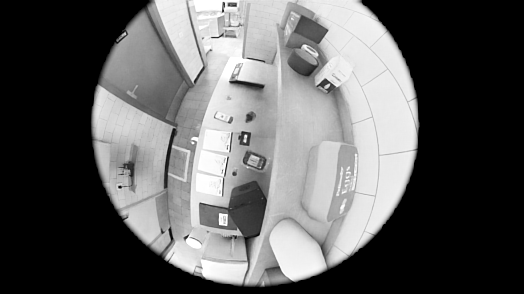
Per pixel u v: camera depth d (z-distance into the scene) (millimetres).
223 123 654
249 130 671
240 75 716
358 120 159
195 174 512
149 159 724
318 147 143
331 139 186
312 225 113
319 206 85
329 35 222
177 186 1066
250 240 666
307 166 153
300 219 118
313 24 157
